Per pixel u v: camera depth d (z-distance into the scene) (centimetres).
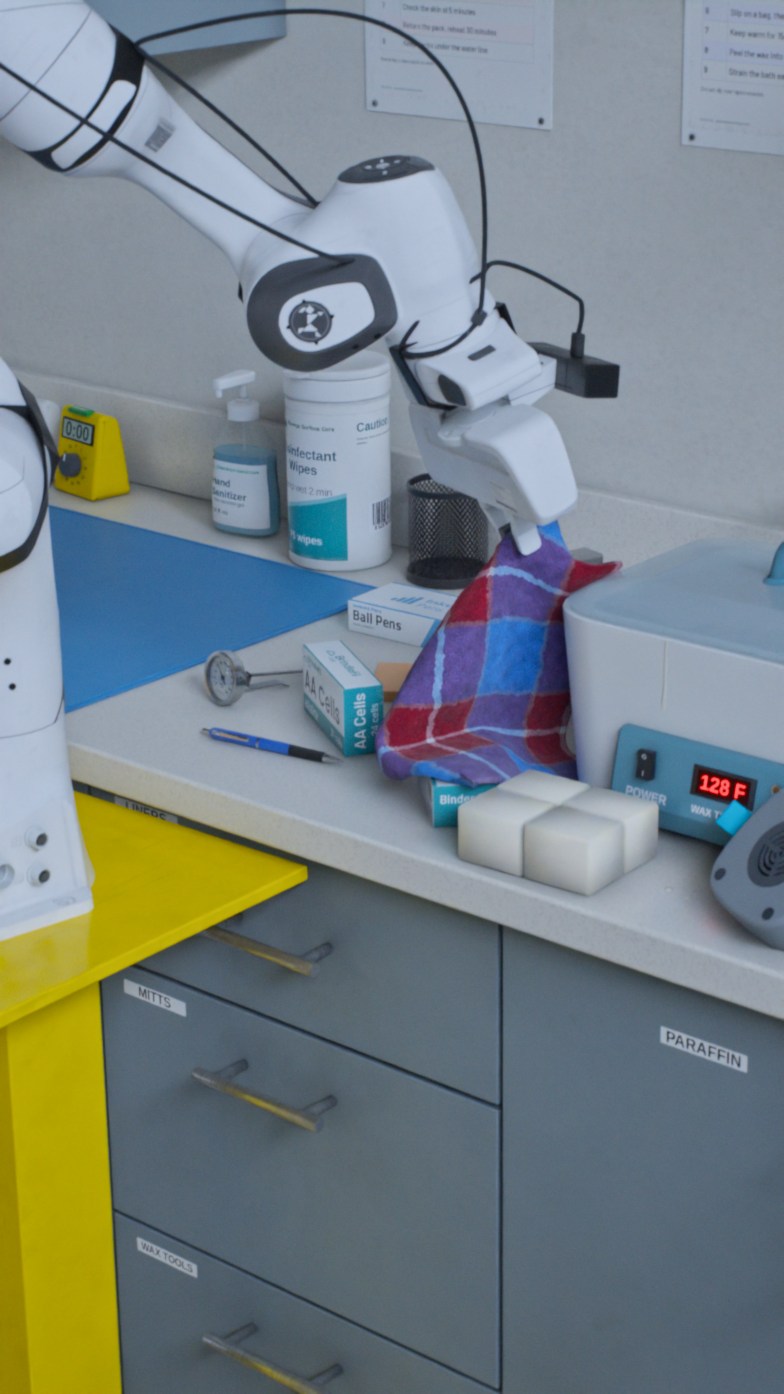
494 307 205.4
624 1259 208.3
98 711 237.2
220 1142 236.4
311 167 279.6
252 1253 237.6
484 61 261.2
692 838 209.3
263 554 280.1
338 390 267.5
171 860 219.0
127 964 203.3
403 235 199.9
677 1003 197.8
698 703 204.1
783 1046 192.4
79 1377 227.8
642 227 254.7
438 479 219.1
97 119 194.2
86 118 193.9
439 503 276.8
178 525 290.3
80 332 309.2
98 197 301.3
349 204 200.0
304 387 268.3
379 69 269.9
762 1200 197.5
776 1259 198.2
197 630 256.6
